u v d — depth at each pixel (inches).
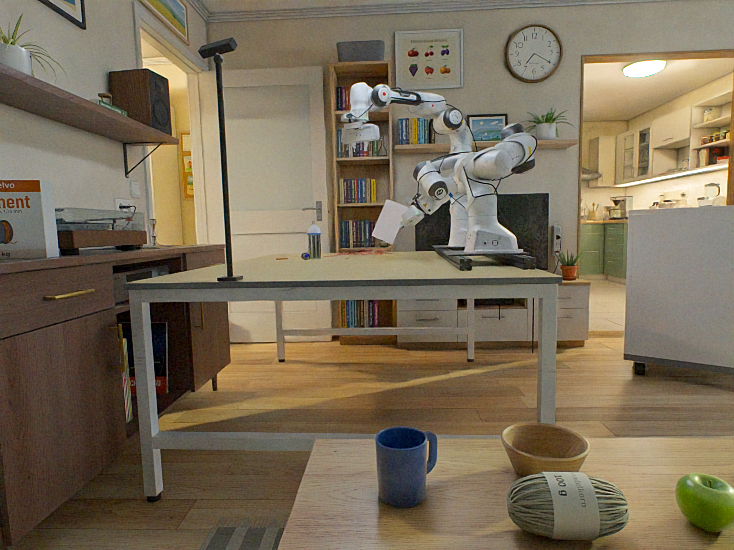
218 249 94.73
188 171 173.61
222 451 71.55
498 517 26.31
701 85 219.59
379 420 81.80
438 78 135.92
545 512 23.39
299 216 136.43
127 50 95.34
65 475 49.33
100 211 85.38
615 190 293.33
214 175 136.31
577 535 23.26
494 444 35.15
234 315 140.49
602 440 35.38
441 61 135.38
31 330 45.52
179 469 66.38
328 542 24.54
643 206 273.19
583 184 293.86
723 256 89.07
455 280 52.02
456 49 134.84
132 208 95.48
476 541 24.34
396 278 53.23
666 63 188.11
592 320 162.79
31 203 48.62
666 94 233.53
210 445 56.90
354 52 126.20
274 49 137.61
